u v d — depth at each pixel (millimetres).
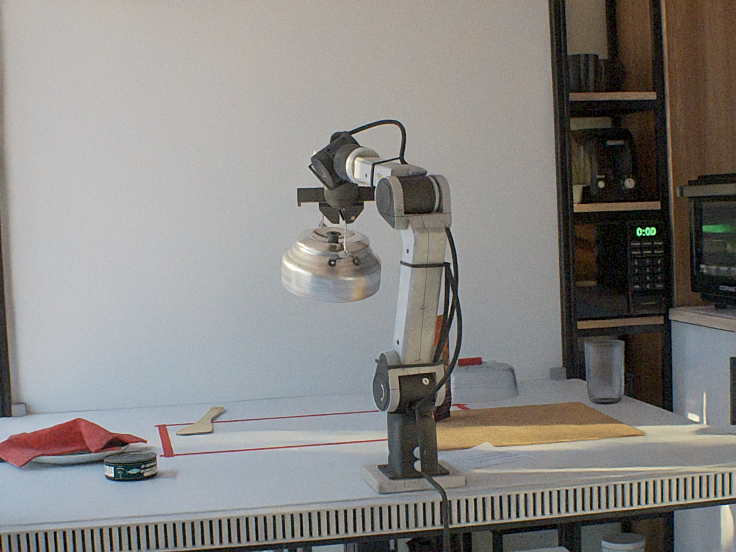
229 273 2720
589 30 3233
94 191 2654
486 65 2793
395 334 1825
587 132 3004
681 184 2964
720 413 2763
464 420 2349
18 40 2602
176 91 2671
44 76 2618
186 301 2707
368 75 2745
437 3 2762
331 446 2173
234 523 1715
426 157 2782
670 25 2932
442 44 2771
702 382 2847
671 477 1829
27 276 2641
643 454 1980
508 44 2799
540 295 2853
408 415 1826
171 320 2704
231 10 2681
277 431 2342
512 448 2084
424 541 3016
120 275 2677
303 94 2722
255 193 2718
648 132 3077
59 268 2652
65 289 2658
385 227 2776
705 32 2950
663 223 2952
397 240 2783
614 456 1977
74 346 2669
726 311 2819
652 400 3151
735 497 1851
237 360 2736
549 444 2102
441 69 2774
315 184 2741
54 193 2639
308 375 2767
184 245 2698
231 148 2702
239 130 2702
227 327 2727
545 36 2813
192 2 2664
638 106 2952
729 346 2704
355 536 1789
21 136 2618
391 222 1769
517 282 2841
